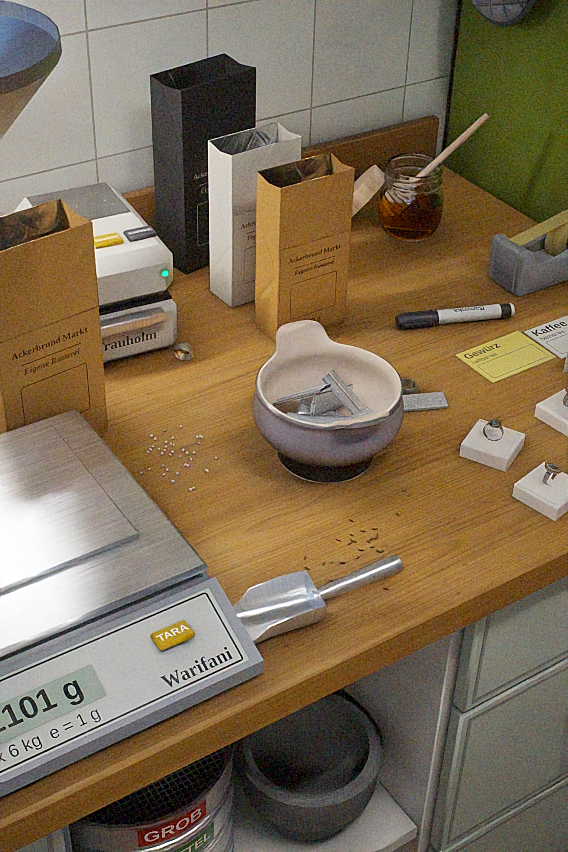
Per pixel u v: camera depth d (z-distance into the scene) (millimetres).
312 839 1287
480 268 1464
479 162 1664
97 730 876
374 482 1142
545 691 1251
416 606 1016
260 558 1057
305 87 1533
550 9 1465
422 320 1346
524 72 1536
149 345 1283
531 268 1394
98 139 1409
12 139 1349
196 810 1111
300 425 1077
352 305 1389
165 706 898
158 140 1365
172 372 1275
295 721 1336
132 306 1255
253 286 1379
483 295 1414
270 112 1523
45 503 1004
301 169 1268
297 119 1552
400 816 1320
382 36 1557
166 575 949
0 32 807
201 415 1217
